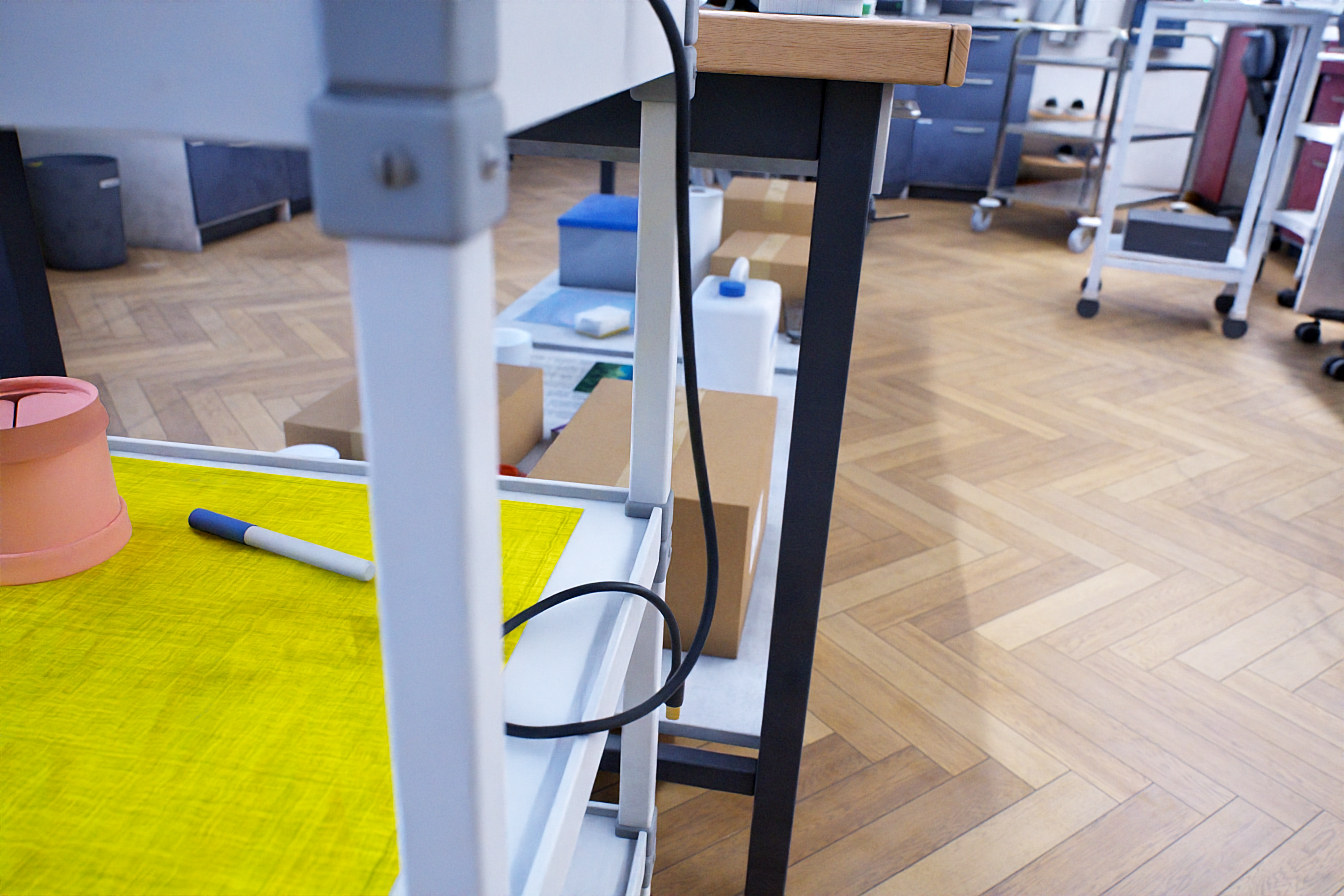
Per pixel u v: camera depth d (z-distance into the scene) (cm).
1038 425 235.9
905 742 130.0
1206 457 222.7
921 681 142.2
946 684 141.8
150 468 69.4
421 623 24.6
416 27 18.9
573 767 43.0
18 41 20.5
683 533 104.8
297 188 405.0
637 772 75.0
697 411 45.0
